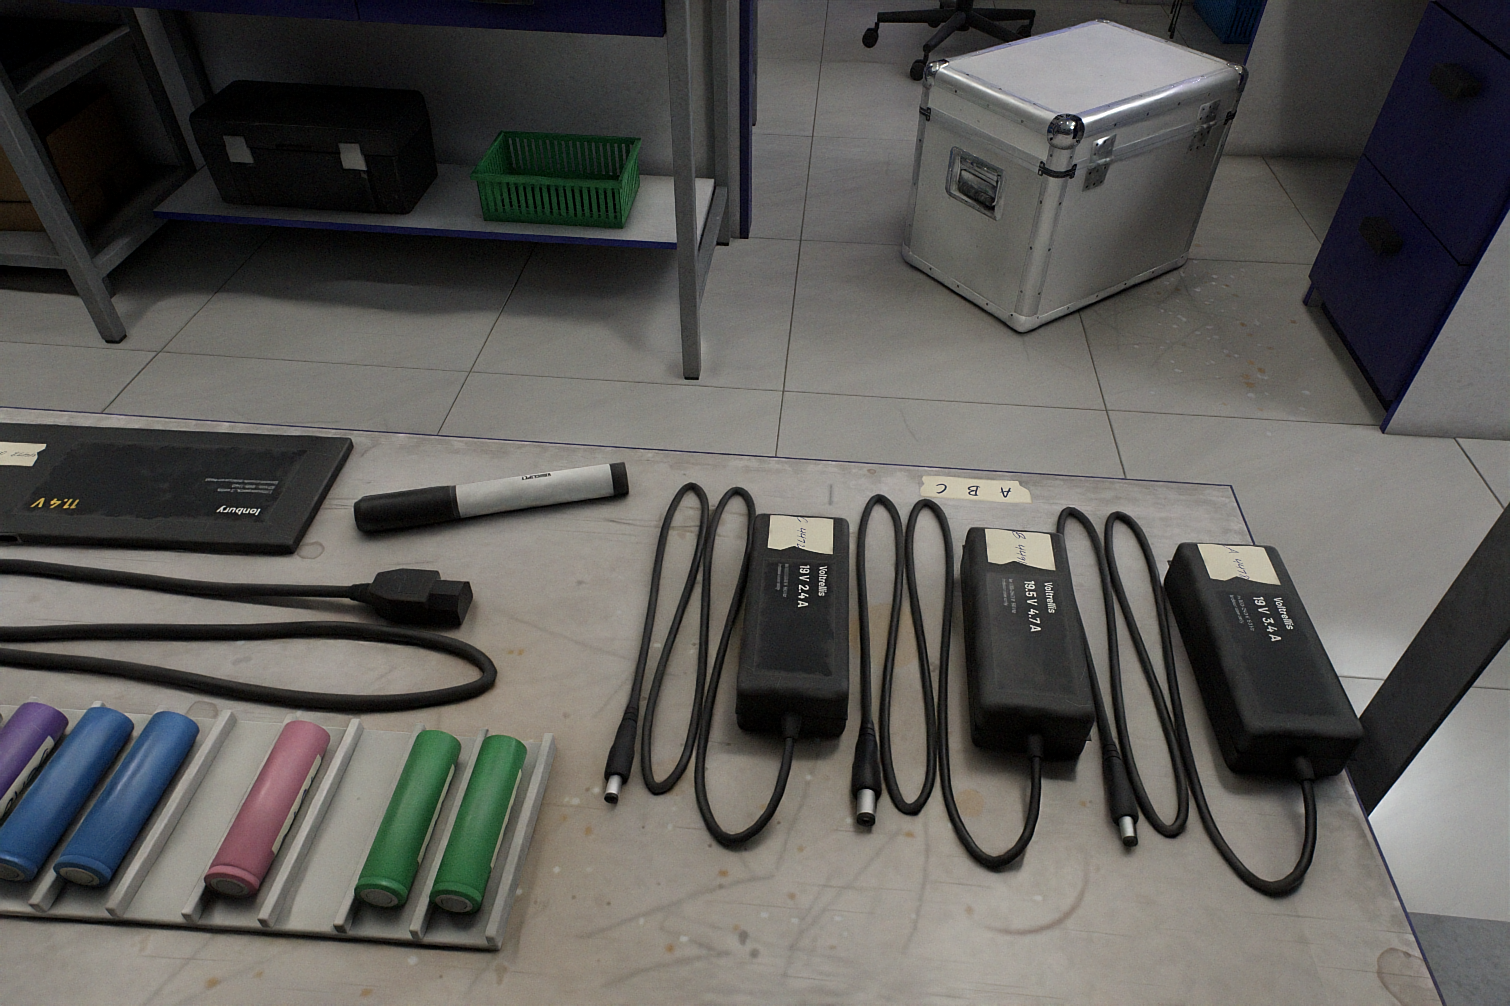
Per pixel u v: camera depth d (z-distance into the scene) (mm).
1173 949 361
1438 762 1321
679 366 1959
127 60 2193
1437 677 429
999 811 400
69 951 355
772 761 415
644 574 492
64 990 346
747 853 384
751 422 1831
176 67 2193
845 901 371
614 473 524
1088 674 415
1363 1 2466
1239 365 1991
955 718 432
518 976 350
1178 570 471
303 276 2184
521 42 2095
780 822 394
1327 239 2048
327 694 429
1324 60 2559
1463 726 1363
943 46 3353
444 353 1979
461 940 355
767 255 2293
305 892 367
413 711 430
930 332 2064
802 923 365
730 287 2185
